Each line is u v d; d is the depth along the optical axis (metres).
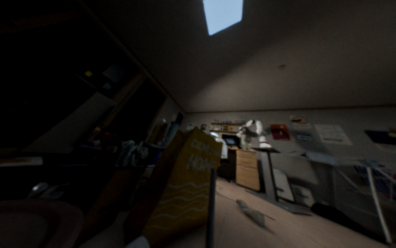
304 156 1.897
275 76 1.874
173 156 0.353
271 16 1.233
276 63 1.670
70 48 2.438
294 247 0.445
